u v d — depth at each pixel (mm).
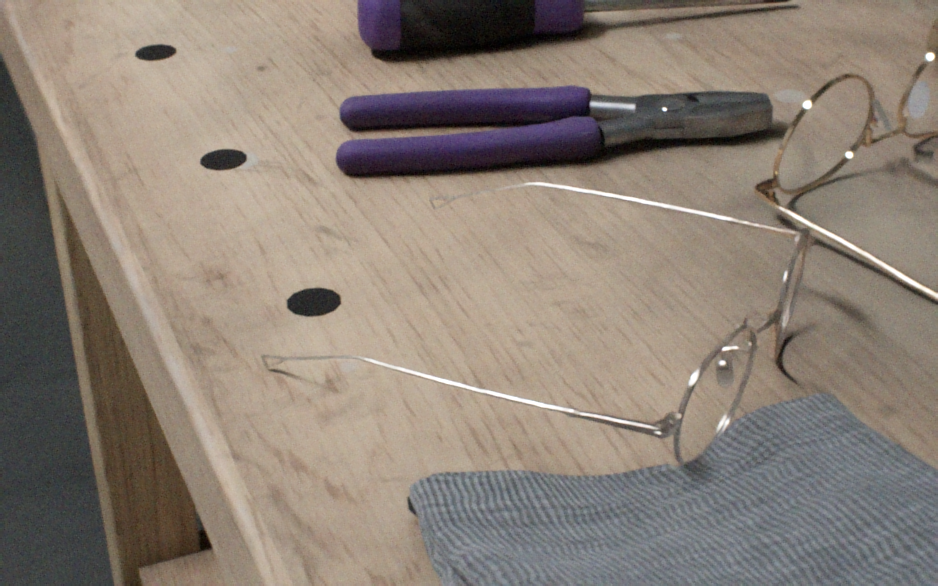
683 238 617
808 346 553
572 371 545
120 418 1378
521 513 458
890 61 746
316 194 655
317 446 514
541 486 471
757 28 783
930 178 651
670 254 607
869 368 541
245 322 576
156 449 1404
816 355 548
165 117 719
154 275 605
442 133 698
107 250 644
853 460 462
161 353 566
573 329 566
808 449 471
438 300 585
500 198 647
